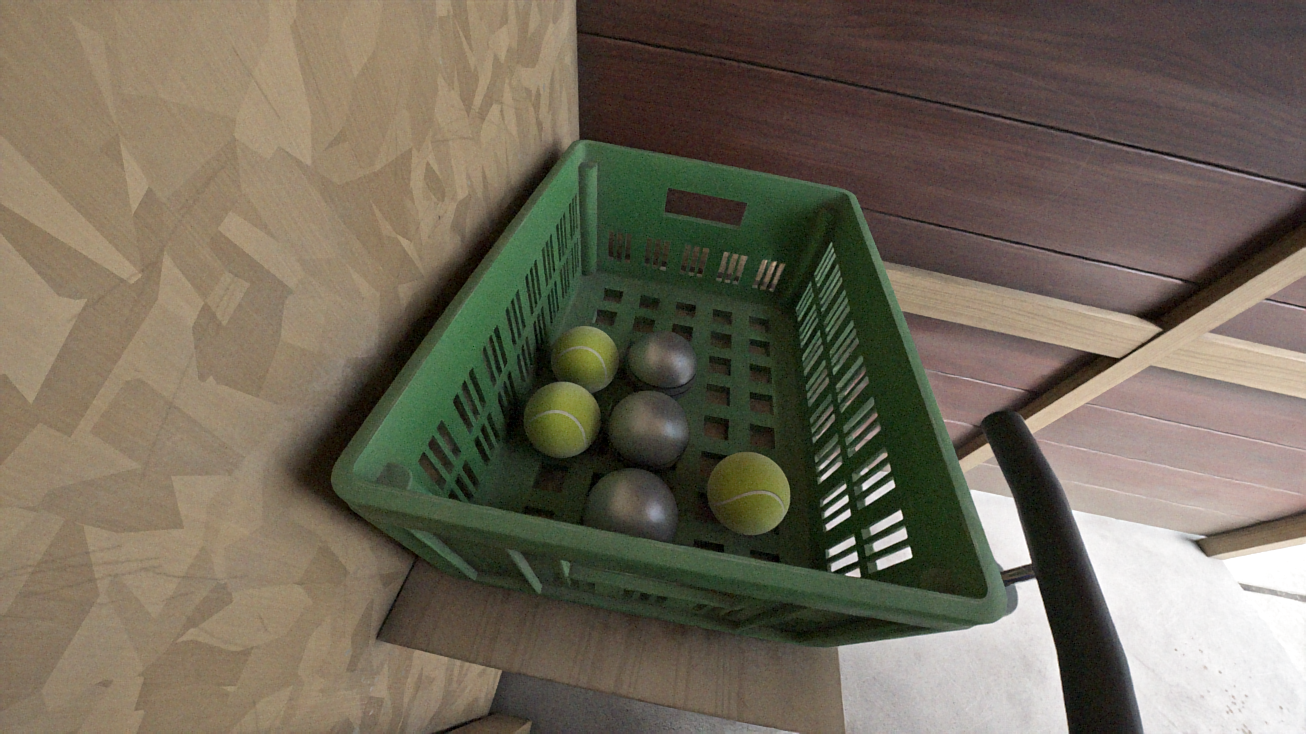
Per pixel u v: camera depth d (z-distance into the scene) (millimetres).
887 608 154
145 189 106
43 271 91
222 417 139
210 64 114
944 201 457
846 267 358
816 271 435
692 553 156
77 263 96
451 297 274
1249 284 440
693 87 414
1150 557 909
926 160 427
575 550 154
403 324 229
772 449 377
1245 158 372
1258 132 355
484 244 304
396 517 160
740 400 410
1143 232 441
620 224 455
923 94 383
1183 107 352
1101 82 351
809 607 173
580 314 462
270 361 153
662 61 400
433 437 222
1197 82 338
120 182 101
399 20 178
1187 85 341
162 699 135
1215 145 369
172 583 132
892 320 268
